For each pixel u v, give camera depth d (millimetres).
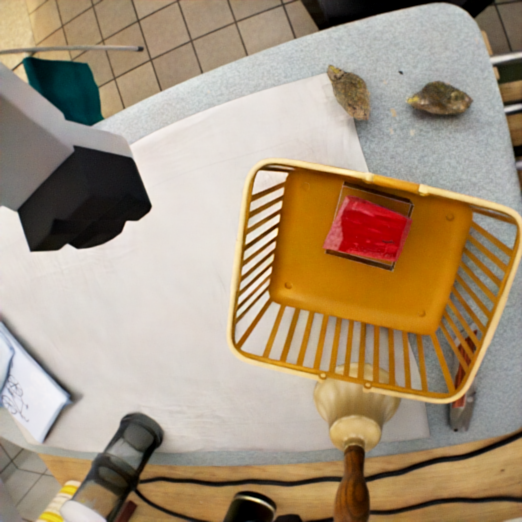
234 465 446
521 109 254
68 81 909
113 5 1119
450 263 296
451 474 404
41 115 51
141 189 67
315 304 332
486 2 601
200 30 1097
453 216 288
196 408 421
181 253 357
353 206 220
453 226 288
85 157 57
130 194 63
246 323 366
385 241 222
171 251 359
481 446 381
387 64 263
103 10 1132
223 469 483
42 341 450
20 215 61
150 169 335
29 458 917
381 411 325
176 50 1135
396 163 287
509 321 305
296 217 313
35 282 418
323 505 468
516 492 394
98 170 59
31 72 786
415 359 339
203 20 1083
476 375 330
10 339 436
